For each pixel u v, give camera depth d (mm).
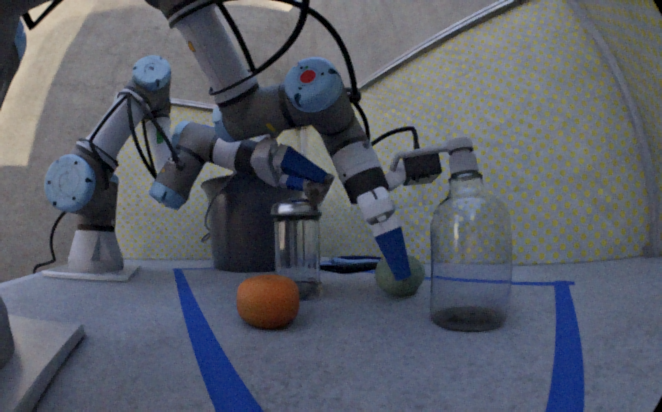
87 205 277
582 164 211
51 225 709
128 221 662
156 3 161
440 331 154
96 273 320
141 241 678
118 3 886
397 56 753
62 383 60
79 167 252
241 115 270
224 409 82
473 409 60
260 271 528
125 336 142
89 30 800
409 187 585
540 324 107
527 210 319
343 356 139
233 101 256
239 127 284
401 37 725
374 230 238
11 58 50
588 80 165
